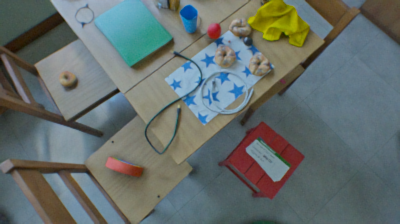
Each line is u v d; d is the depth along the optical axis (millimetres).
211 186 1500
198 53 925
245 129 1600
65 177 897
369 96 1655
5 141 1596
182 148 824
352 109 1630
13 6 1538
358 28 1809
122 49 907
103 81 1223
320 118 1615
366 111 1625
